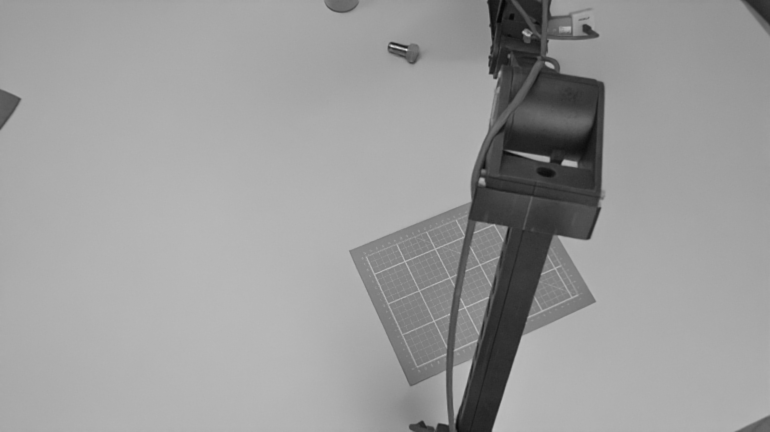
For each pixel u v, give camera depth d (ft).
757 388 2.959
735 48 3.769
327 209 3.321
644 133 3.522
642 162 3.447
